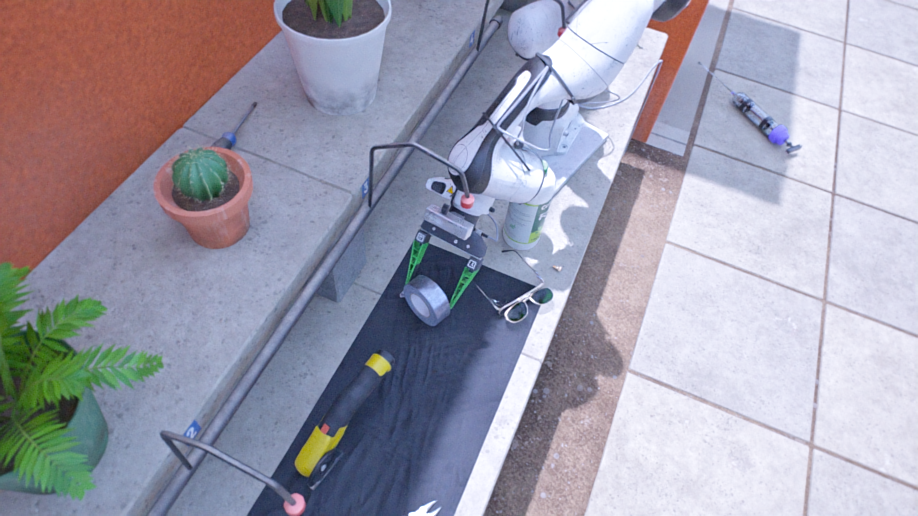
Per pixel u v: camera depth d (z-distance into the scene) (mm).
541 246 1427
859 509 1689
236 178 959
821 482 1724
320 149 1132
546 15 1261
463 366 1237
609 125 1683
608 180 1565
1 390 700
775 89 2727
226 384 890
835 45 2968
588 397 1817
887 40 3034
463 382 1217
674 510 1647
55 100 868
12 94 804
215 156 903
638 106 1739
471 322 1296
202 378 864
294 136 1145
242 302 938
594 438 1747
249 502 1058
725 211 2281
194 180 881
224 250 989
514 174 1060
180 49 1063
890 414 1864
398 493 1087
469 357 1249
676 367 1893
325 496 1073
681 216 2248
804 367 1932
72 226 984
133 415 826
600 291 2035
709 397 1845
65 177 935
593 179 1562
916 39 3064
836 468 1751
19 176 859
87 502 760
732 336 1974
